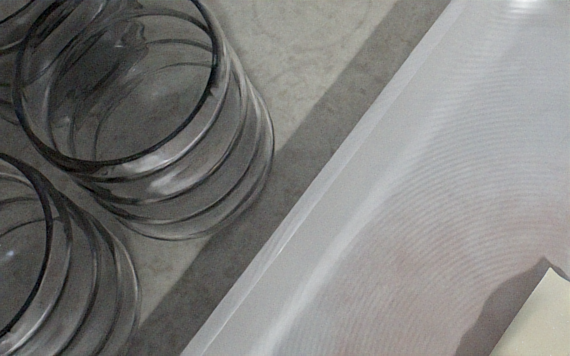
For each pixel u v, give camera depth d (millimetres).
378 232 478
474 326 458
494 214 479
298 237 458
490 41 512
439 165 490
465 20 500
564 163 487
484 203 481
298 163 496
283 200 488
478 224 477
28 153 505
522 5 519
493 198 482
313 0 532
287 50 521
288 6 532
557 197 480
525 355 435
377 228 479
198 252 480
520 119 497
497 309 460
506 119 498
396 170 487
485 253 471
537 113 498
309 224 461
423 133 494
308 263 466
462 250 472
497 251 471
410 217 480
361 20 526
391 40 520
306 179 492
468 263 470
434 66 493
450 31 495
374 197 482
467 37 504
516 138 494
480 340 455
